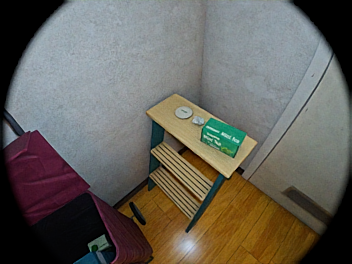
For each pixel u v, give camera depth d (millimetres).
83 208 466
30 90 331
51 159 329
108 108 536
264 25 469
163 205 977
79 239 568
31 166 305
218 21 578
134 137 721
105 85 480
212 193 569
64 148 491
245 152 489
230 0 492
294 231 823
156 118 602
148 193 1030
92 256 419
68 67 373
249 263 746
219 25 586
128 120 636
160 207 970
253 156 897
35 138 290
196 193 619
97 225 590
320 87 435
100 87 472
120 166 767
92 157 604
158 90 662
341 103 404
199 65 764
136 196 1019
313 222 771
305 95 488
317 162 584
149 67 562
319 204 679
